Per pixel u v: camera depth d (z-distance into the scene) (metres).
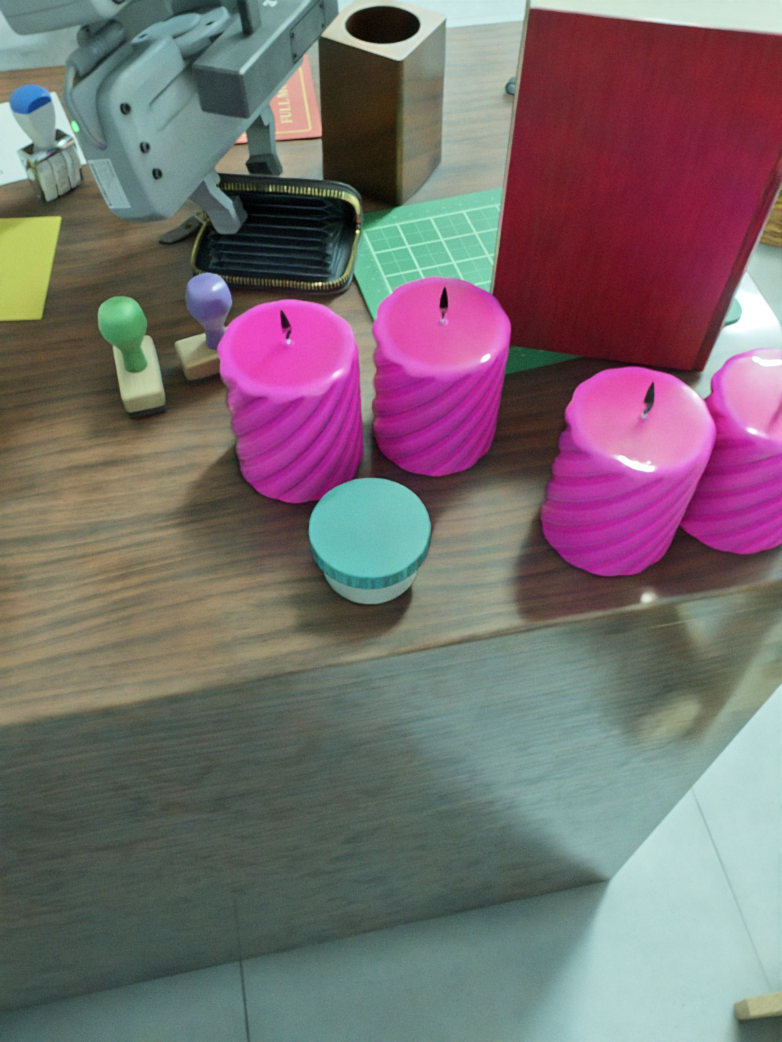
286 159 0.701
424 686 0.517
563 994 1.051
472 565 0.496
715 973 1.065
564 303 0.550
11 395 0.563
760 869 1.131
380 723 0.549
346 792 0.642
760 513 0.469
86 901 0.734
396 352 0.462
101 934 0.832
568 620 0.479
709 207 0.479
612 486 0.432
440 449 0.507
